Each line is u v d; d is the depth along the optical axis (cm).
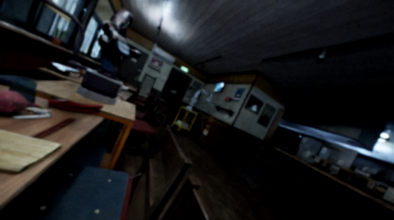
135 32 455.8
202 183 183.6
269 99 368.2
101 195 52.1
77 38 211.5
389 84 189.1
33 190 43.4
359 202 169.9
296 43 193.9
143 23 367.3
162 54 483.0
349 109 248.0
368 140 332.7
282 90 375.6
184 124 398.5
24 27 133.4
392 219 143.6
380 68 171.3
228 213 148.1
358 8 122.6
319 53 192.4
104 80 86.8
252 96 343.0
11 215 35.5
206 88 571.6
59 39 157.6
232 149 362.3
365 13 123.8
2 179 23.1
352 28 141.0
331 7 131.4
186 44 372.0
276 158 502.1
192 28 280.3
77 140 42.3
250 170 353.9
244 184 246.1
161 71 515.3
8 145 28.8
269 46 226.8
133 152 179.9
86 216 43.1
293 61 235.3
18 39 122.2
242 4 172.7
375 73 182.0
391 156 373.5
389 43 138.8
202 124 386.5
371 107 221.3
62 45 191.7
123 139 83.1
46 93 63.1
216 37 272.0
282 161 296.9
